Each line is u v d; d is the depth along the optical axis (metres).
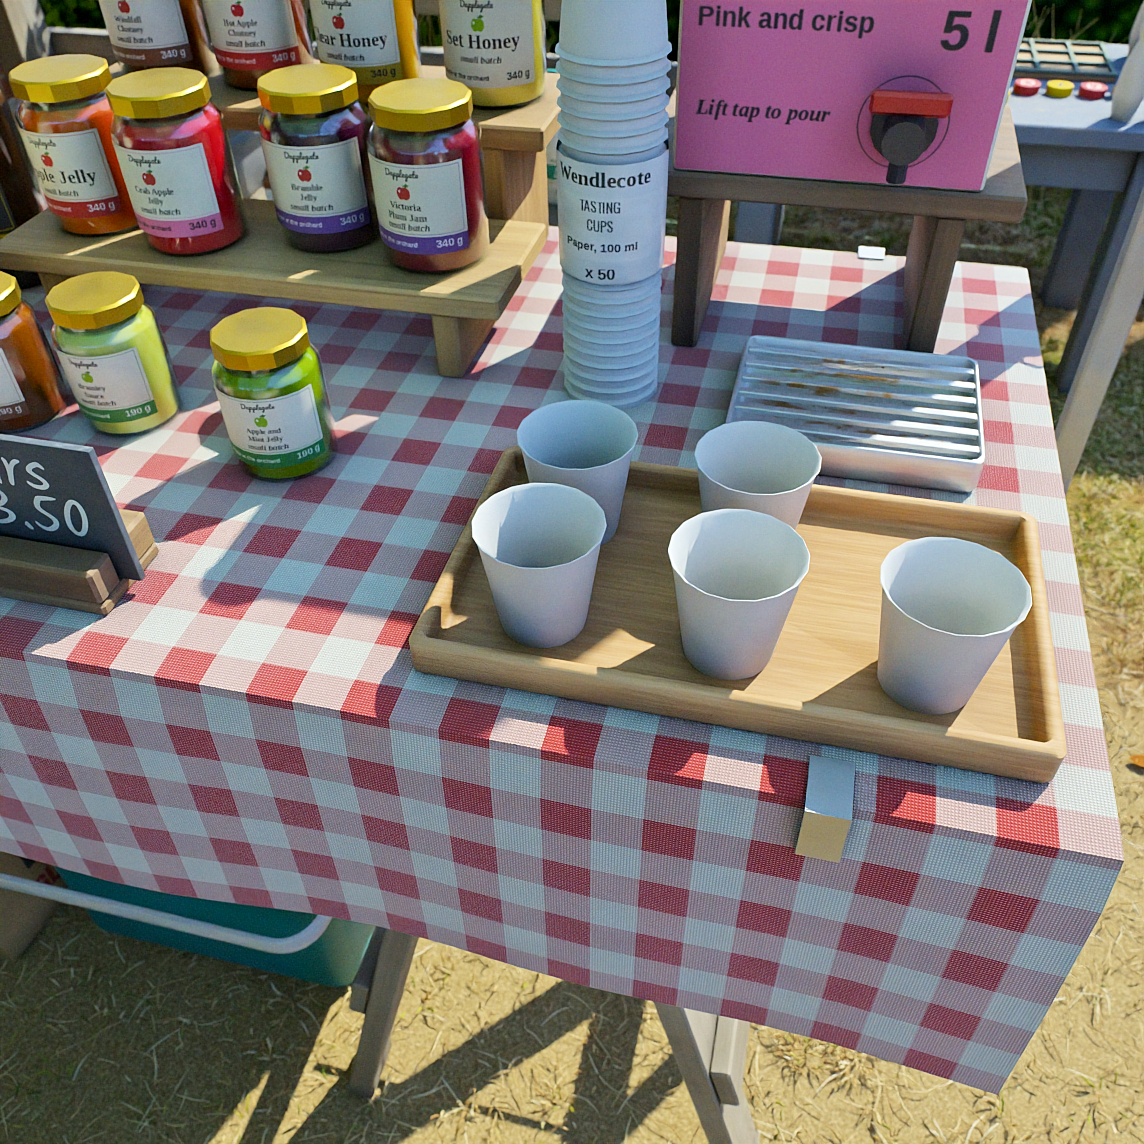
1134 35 1.932
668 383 0.696
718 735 0.473
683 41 0.596
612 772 0.467
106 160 0.703
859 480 0.612
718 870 0.489
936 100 0.561
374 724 0.490
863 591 0.533
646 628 0.517
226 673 0.509
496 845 0.522
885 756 0.462
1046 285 2.296
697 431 0.653
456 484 0.618
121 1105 1.092
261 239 0.726
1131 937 1.207
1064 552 0.561
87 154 0.694
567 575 0.469
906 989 0.511
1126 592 1.615
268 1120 1.065
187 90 0.649
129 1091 1.102
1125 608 1.602
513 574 0.467
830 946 0.506
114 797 0.580
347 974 1.159
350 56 0.709
